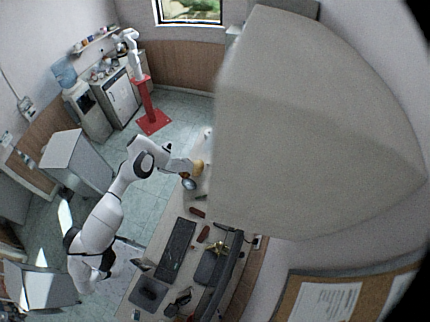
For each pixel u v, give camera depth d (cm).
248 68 11.4
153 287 72.2
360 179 10.2
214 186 23.7
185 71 255.1
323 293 15.2
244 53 13.2
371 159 8.0
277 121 10.6
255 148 13.8
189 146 222.2
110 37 202.7
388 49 9.5
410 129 6.7
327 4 32.0
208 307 37.6
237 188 21.5
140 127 247.8
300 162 12.7
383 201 10.0
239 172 18.0
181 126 244.1
